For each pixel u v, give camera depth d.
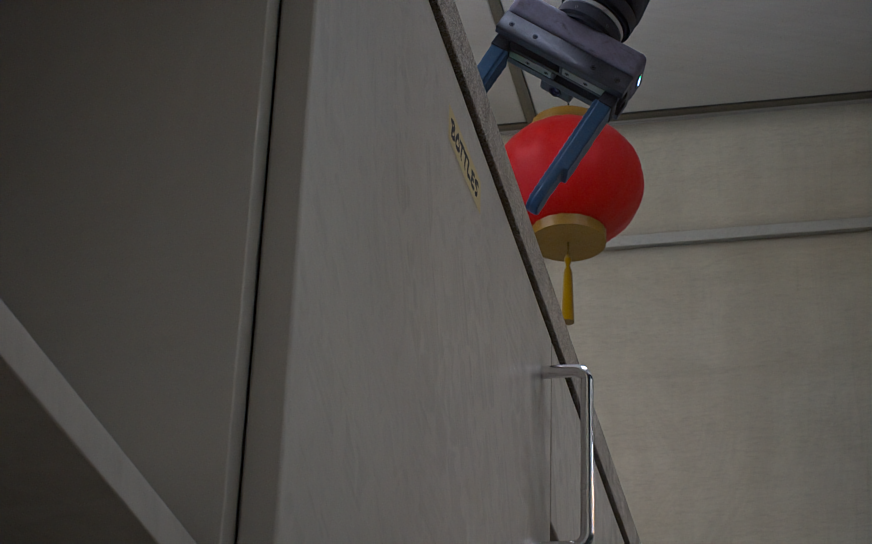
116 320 0.946
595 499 1.848
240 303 0.936
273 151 0.991
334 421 1.000
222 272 0.946
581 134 1.879
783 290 4.829
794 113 5.050
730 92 5.005
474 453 1.329
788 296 4.819
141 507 0.803
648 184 5.041
